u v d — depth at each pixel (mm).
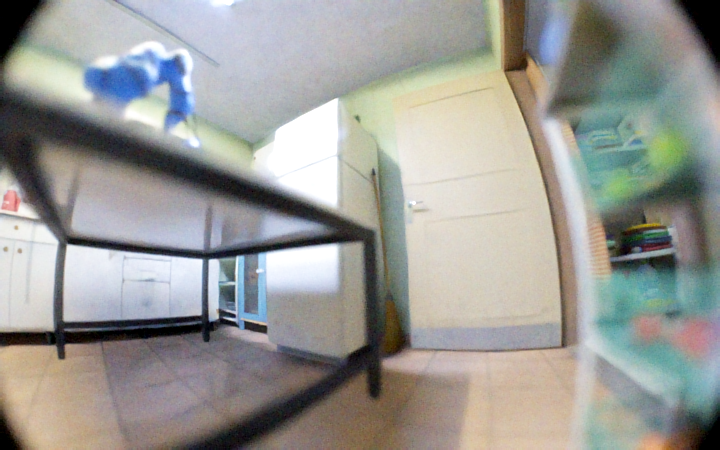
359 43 1624
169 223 689
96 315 998
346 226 746
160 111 1838
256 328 2148
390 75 2005
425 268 1473
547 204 1146
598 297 267
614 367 604
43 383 378
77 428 294
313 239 1066
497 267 1258
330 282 1173
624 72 123
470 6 1187
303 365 1202
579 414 270
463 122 1466
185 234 881
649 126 285
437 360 1191
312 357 1255
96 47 952
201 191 356
